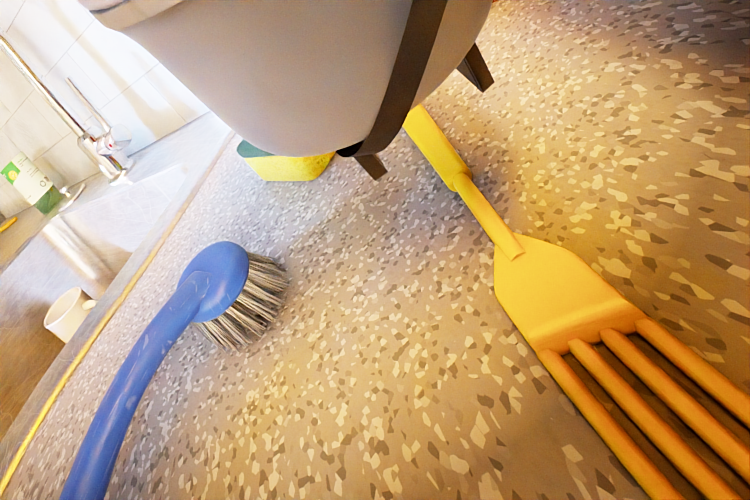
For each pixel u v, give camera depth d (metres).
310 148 0.089
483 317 0.110
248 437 0.131
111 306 0.288
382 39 0.074
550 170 0.131
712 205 0.099
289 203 0.257
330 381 0.128
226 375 0.162
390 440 0.104
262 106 0.083
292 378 0.139
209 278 0.180
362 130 0.084
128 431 0.171
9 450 0.218
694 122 0.113
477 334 0.108
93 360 0.242
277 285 0.181
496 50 0.213
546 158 0.135
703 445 0.081
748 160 0.102
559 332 0.092
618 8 0.161
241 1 0.070
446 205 0.158
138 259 0.335
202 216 0.331
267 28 0.073
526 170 0.139
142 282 0.299
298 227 0.228
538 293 0.099
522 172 0.140
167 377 0.185
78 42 0.656
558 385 0.092
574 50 0.163
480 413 0.096
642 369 0.084
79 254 0.730
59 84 0.733
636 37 0.144
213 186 0.367
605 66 0.144
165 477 0.141
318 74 0.077
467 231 0.139
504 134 0.162
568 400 0.090
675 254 0.096
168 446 0.150
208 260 0.193
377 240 0.173
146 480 0.146
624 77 0.135
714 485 0.076
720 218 0.097
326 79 0.077
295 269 0.198
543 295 0.098
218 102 0.089
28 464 0.203
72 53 0.675
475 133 0.178
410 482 0.096
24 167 0.810
